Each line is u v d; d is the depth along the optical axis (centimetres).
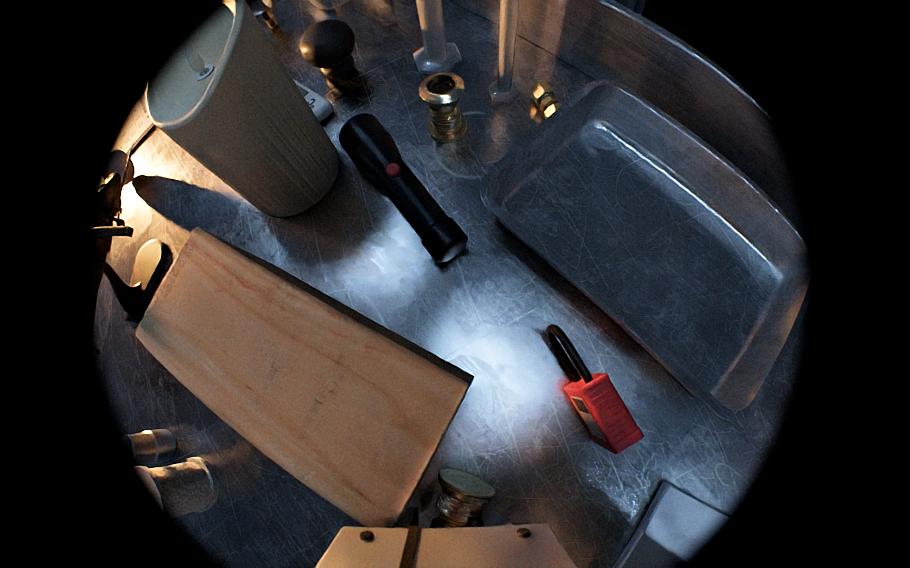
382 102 32.1
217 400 16.3
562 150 28.2
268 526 22.1
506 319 24.8
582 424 22.2
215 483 23.1
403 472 14.5
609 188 26.9
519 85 31.0
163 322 17.9
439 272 26.4
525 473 21.7
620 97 25.6
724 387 20.9
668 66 23.5
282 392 16.0
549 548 11.3
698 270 24.2
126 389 26.4
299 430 15.4
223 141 19.3
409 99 31.8
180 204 31.5
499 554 11.2
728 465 20.1
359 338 16.3
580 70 30.8
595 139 28.3
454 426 23.1
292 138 22.9
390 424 15.1
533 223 26.7
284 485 22.9
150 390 26.1
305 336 16.6
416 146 30.1
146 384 26.3
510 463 22.0
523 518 20.9
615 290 24.5
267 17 36.8
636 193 26.5
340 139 27.5
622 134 27.8
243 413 15.9
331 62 30.3
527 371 23.6
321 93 33.5
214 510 22.7
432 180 28.9
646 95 27.3
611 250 25.4
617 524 20.1
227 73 16.2
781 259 22.7
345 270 27.3
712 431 21.0
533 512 21.0
